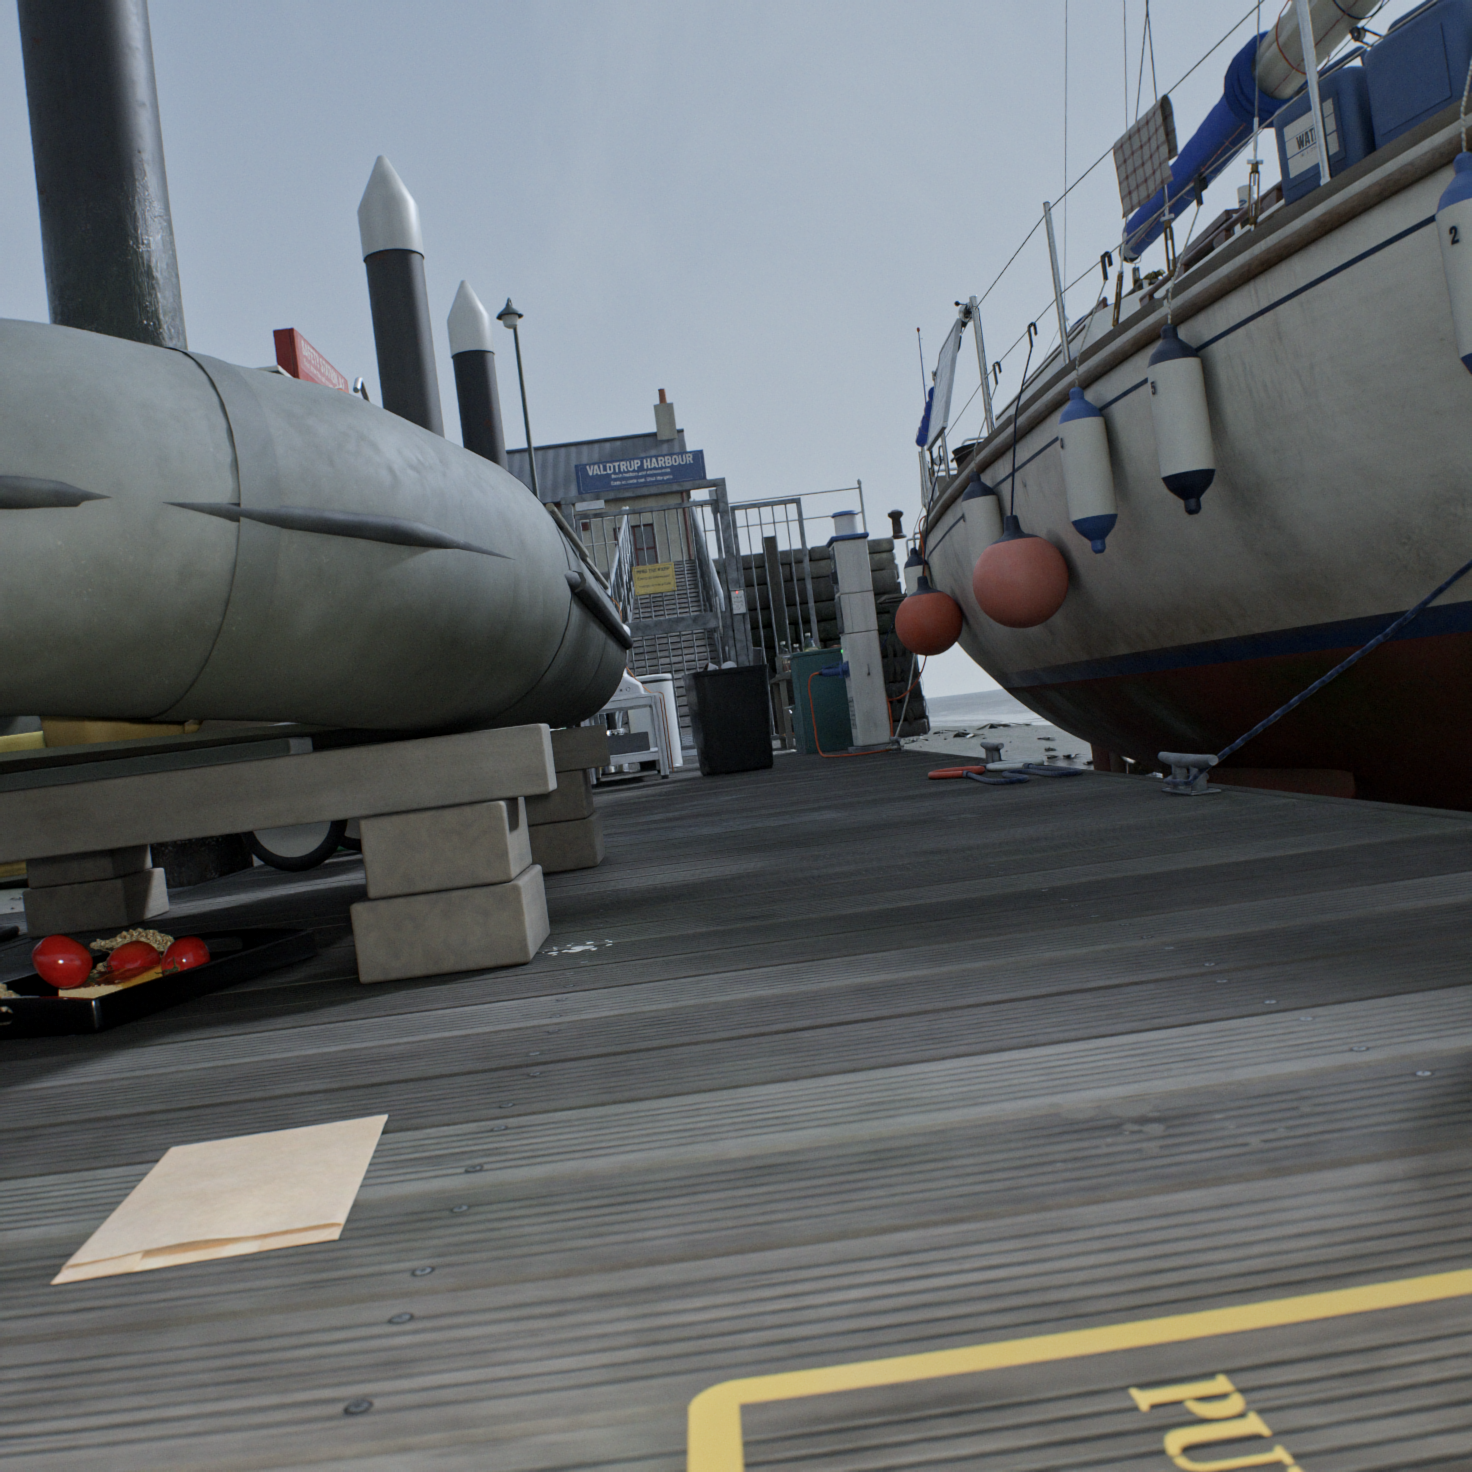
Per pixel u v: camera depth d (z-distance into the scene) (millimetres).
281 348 4956
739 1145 819
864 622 7168
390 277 9467
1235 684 4464
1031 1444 453
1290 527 3713
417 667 1466
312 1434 522
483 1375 556
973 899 1676
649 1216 719
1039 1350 514
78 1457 523
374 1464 493
